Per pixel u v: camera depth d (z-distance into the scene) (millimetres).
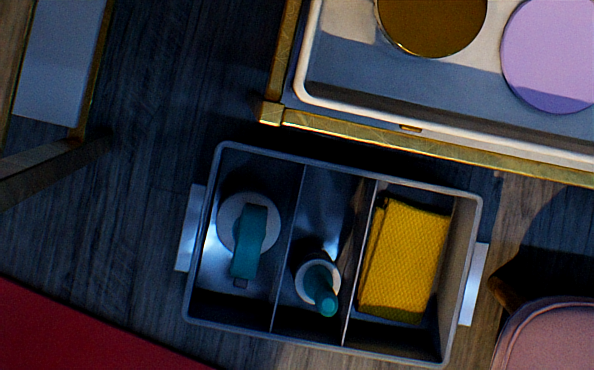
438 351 1182
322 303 1011
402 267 1225
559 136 761
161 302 1200
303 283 1128
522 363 1076
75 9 962
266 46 1250
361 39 738
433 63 747
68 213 1187
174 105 1223
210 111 1231
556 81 759
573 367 1079
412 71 744
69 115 953
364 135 709
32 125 1187
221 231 1090
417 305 1223
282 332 1135
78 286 1182
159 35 1226
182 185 1217
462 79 750
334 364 1234
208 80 1233
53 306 1163
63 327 1163
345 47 736
